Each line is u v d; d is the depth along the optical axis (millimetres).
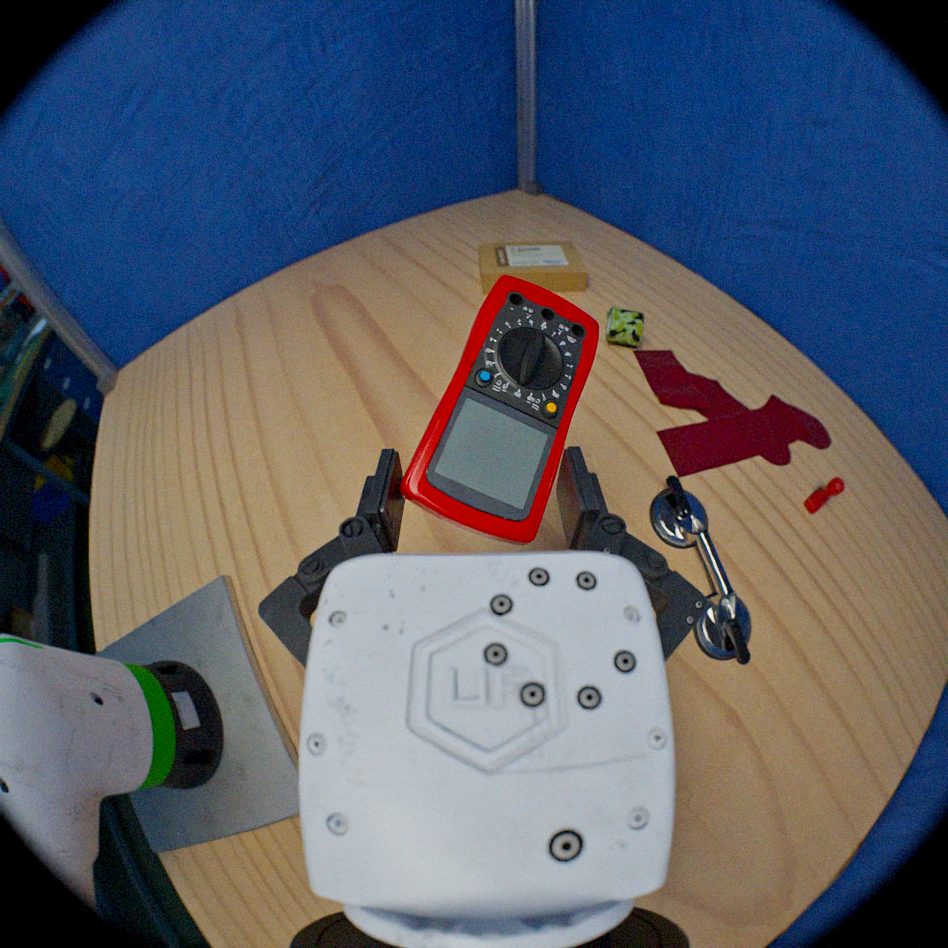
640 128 540
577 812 56
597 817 54
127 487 463
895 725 204
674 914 160
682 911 161
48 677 127
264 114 466
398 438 472
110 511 441
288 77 426
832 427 440
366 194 736
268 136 509
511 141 794
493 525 158
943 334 256
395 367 541
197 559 396
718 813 218
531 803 58
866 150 223
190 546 406
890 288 311
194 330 674
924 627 255
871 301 353
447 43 503
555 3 419
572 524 150
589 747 67
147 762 176
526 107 685
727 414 460
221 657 319
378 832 53
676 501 383
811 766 218
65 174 287
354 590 99
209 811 224
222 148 471
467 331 573
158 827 199
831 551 343
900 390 368
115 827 532
